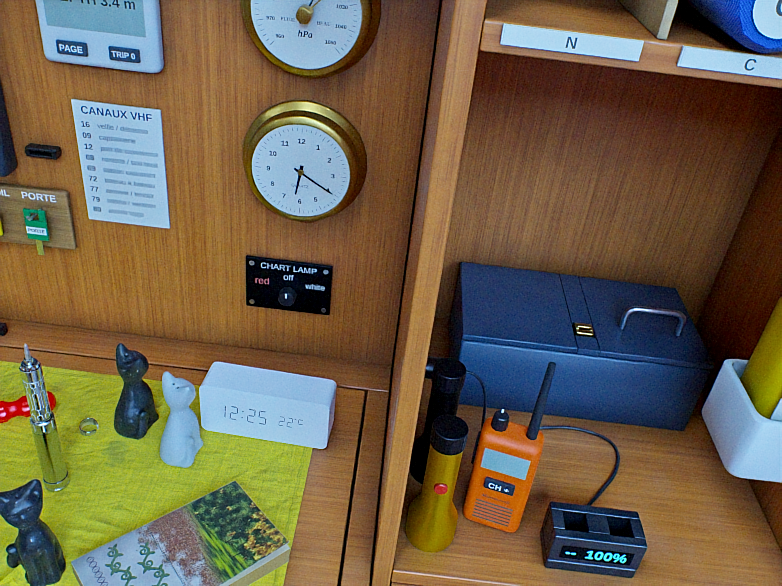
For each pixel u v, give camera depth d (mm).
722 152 886
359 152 797
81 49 738
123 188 849
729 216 933
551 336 848
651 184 915
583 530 703
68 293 942
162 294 934
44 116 808
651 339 865
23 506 602
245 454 812
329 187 799
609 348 840
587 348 835
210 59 761
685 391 858
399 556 698
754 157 887
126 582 643
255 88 775
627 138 884
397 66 752
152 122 801
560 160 905
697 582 709
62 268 921
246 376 817
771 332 660
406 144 799
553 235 964
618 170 907
